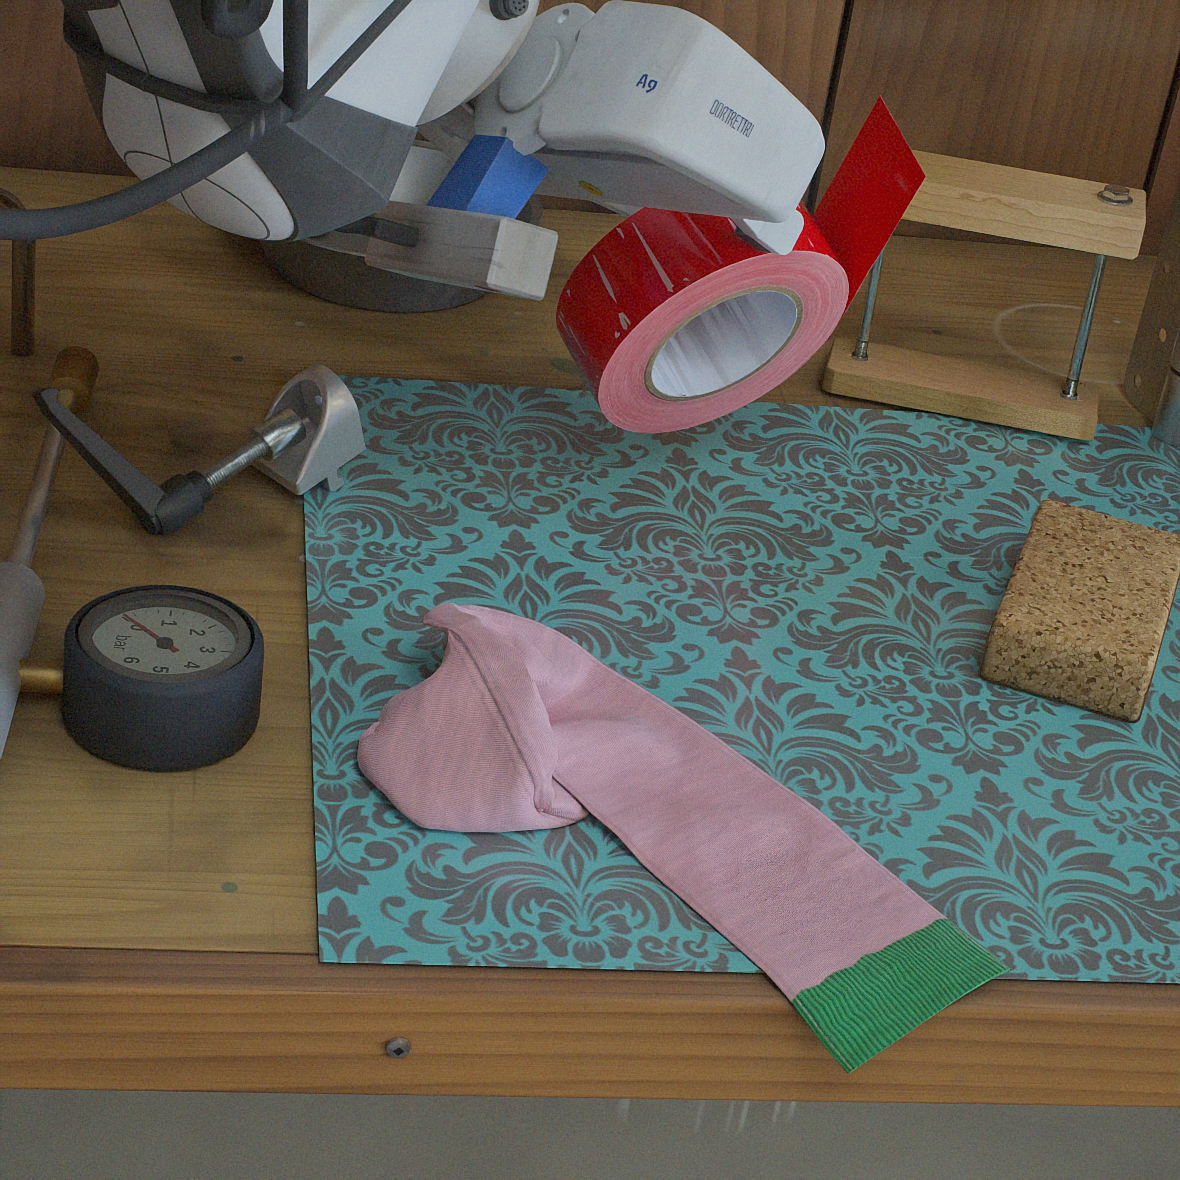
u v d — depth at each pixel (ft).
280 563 3.131
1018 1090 2.641
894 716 3.003
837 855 2.733
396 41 2.323
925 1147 2.905
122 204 1.886
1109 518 3.311
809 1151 2.886
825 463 3.545
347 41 2.279
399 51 2.329
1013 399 3.699
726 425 3.606
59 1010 2.427
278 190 2.317
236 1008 2.452
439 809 2.668
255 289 3.803
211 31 2.022
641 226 3.113
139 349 3.581
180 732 2.693
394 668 2.948
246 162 2.286
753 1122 2.850
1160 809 2.909
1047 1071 2.631
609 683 2.954
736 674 3.037
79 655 2.694
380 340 3.710
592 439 3.513
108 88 2.293
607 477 3.423
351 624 3.018
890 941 2.616
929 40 4.158
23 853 2.574
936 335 3.994
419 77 2.371
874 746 2.942
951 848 2.787
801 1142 2.877
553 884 2.636
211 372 3.550
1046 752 2.980
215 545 3.147
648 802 2.769
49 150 4.082
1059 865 2.786
